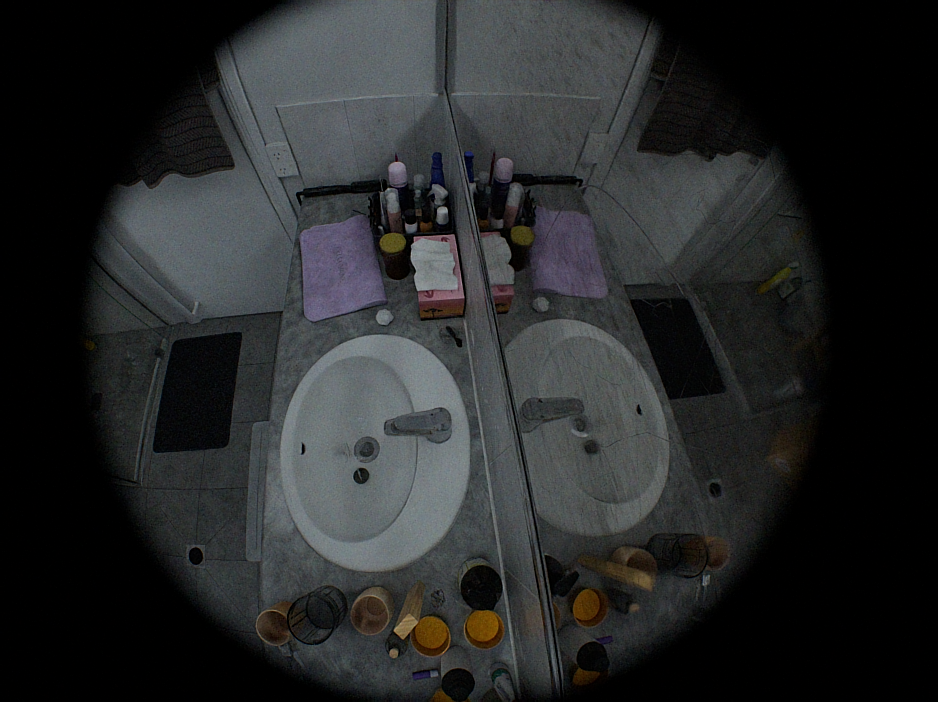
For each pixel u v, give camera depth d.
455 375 0.819
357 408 0.880
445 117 0.936
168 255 1.271
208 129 0.811
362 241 0.974
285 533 0.639
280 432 0.736
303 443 0.758
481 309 0.633
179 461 1.376
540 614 0.383
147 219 1.090
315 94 0.846
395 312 0.897
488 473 0.714
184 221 1.140
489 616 0.582
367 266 0.933
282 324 0.867
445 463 0.708
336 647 0.547
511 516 0.520
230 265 1.392
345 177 1.095
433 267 0.820
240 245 1.301
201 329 1.696
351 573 0.613
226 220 1.177
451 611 0.590
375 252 0.967
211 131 0.817
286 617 0.508
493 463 0.649
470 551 0.643
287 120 0.889
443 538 0.652
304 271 0.937
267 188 1.077
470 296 0.762
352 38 0.735
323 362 0.804
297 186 1.105
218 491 1.333
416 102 0.903
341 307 0.881
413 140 1.010
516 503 0.479
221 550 1.223
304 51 0.740
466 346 0.858
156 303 1.532
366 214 1.066
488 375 0.620
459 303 0.834
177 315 1.650
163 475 1.339
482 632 0.568
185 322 1.711
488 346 0.595
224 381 1.564
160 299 1.510
